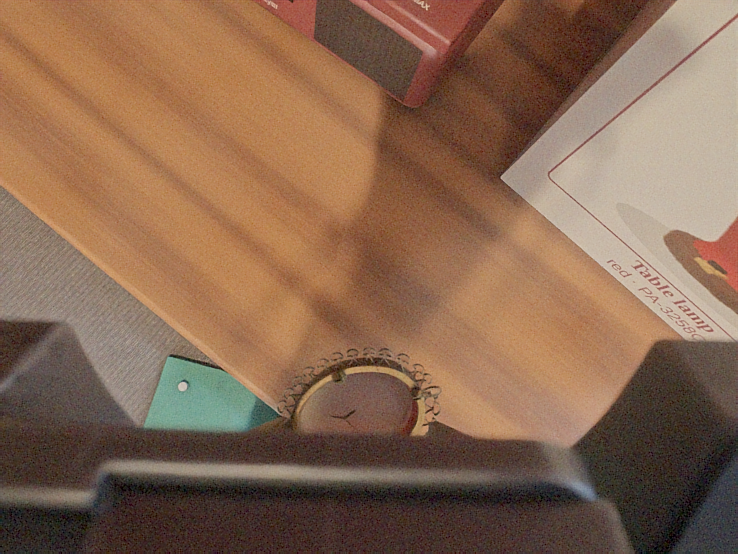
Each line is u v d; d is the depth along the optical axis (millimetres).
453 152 347
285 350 297
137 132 314
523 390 314
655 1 312
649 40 204
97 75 319
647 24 224
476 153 350
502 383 313
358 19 291
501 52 375
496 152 353
